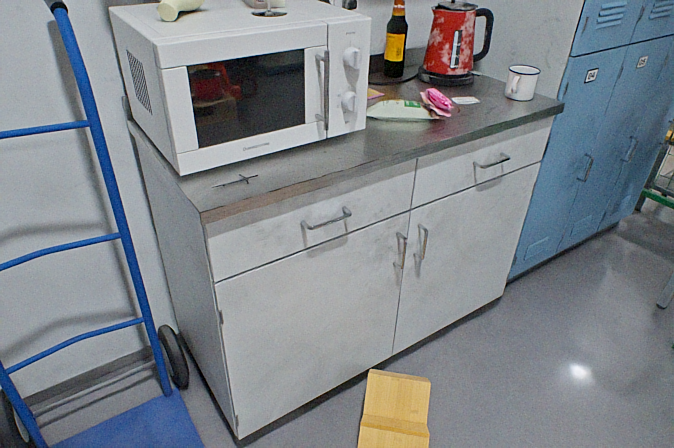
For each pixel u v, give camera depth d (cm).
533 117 133.6
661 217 245.5
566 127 158.9
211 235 93.9
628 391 157.9
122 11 102.2
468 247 151.3
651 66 171.6
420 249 136.8
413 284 143.6
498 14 158.5
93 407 148.8
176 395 152.0
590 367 165.7
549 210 181.2
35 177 118.3
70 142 118.9
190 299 128.7
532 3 147.5
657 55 170.1
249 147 101.6
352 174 105.0
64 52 109.1
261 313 112.6
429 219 132.2
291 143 107.2
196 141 94.3
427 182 123.8
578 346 173.3
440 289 154.1
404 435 112.0
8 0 99.2
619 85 165.3
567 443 142.3
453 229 141.4
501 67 163.6
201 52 86.5
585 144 172.0
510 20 155.5
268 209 98.7
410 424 118.7
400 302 144.4
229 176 99.3
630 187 215.1
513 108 135.0
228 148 99.0
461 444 141.3
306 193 102.4
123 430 141.8
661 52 170.7
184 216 104.0
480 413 150.0
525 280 202.7
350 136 117.0
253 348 117.0
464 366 164.9
